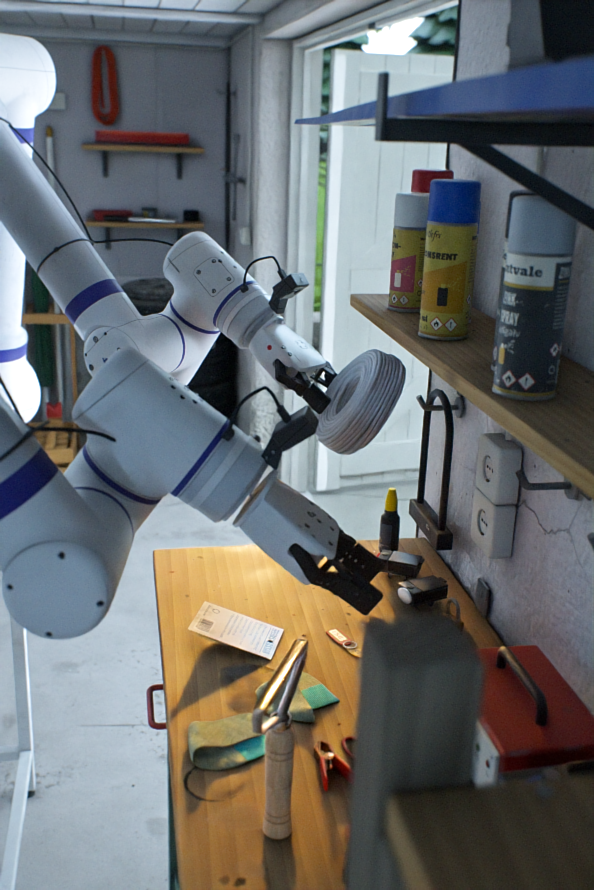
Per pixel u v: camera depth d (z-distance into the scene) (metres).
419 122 0.810
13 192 1.513
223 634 1.368
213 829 1.024
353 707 1.244
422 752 0.417
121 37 4.396
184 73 4.529
